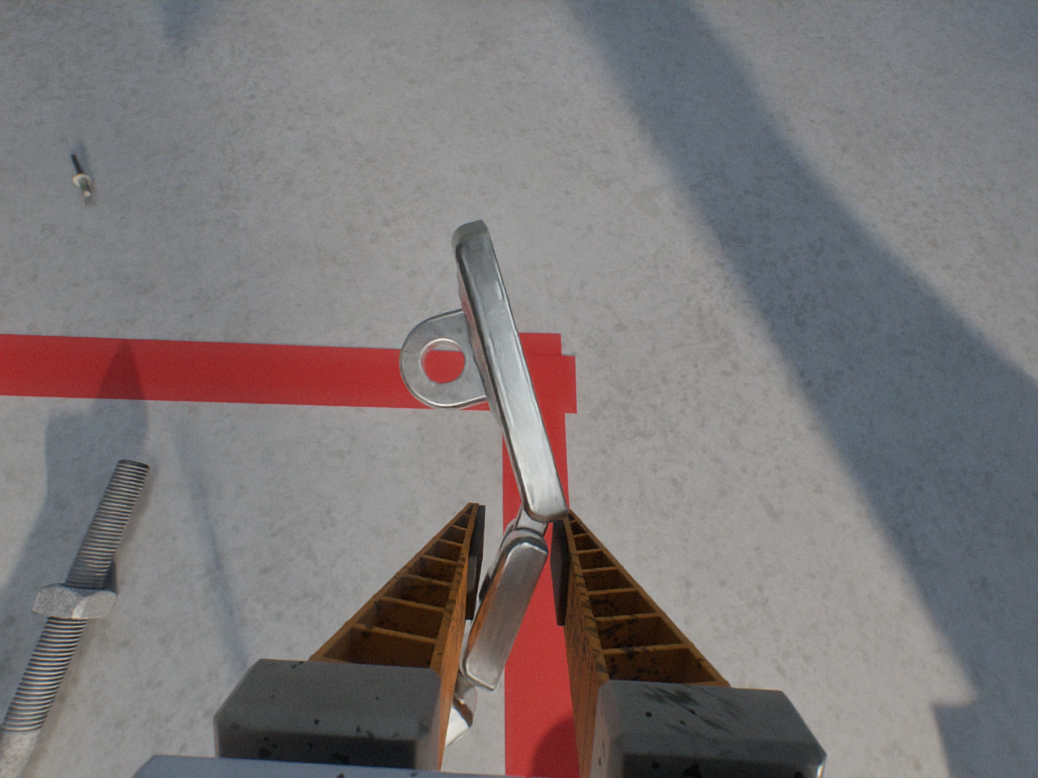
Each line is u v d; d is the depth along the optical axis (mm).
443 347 328
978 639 293
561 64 417
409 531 290
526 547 124
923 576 303
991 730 278
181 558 277
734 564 297
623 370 332
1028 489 325
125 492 269
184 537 280
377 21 418
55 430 294
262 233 346
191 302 326
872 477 321
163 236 340
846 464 322
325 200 358
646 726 65
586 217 370
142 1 407
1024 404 345
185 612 269
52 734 247
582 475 308
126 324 318
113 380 305
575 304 345
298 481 294
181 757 56
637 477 310
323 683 69
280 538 284
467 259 132
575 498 303
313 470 297
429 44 414
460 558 117
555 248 359
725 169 394
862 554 304
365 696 67
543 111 399
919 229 388
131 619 266
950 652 290
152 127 368
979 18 475
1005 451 333
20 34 387
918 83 441
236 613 270
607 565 123
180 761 56
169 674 259
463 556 118
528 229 362
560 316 342
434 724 68
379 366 321
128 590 270
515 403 128
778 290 361
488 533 293
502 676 269
